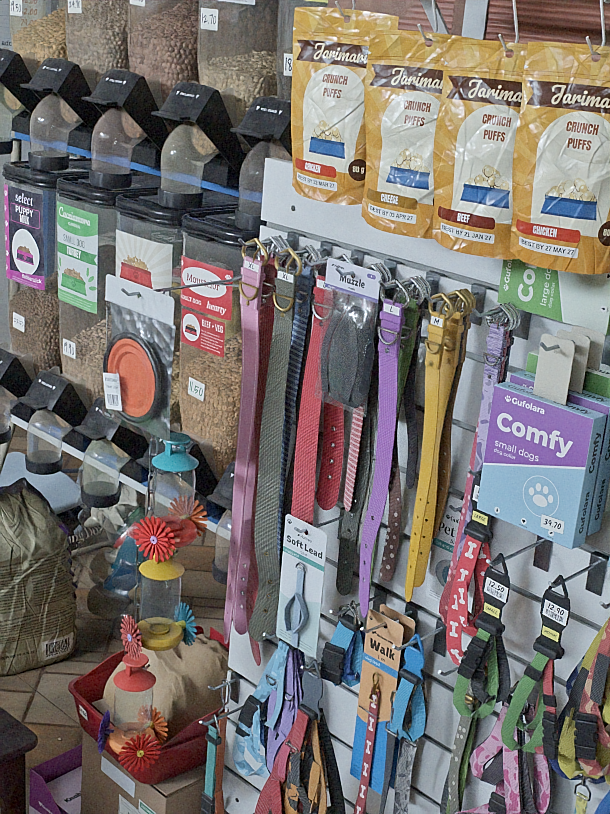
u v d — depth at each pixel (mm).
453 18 1637
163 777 2191
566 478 1429
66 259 2840
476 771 1717
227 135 2357
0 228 5042
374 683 1809
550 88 1295
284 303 1785
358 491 1813
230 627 2003
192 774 2227
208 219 2524
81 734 3017
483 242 1400
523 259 1349
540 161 1306
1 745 2455
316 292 1754
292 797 1914
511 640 1697
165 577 1910
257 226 2204
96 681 2364
